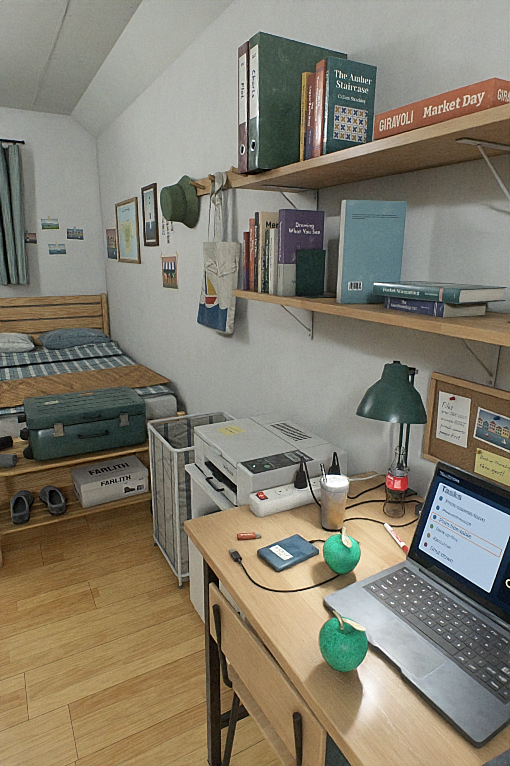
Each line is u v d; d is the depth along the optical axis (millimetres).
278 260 1364
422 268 1205
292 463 1390
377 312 1018
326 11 1405
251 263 1528
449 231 1123
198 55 2191
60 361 3561
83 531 2410
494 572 837
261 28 1714
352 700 689
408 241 1235
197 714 1461
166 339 3093
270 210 1803
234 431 1636
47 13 2302
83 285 4403
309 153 1194
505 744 629
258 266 1470
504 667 729
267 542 1063
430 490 966
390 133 957
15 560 2180
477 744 621
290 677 749
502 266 1017
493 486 865
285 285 1363
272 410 1971
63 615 1854
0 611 1872
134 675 1594
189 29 2161
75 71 3043
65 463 2144
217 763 1308
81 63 2912
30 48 2702
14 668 1617
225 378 2348
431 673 720
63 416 2115
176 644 1721
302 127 1198
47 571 2107
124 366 3348
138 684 1561
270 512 1171
